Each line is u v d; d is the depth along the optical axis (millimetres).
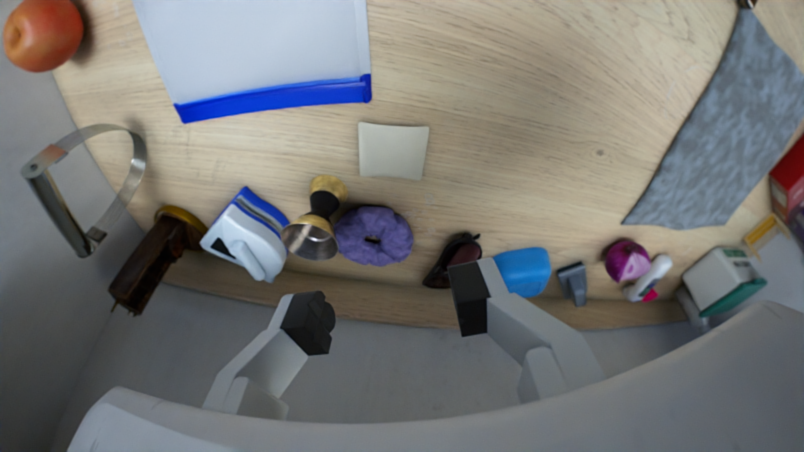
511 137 218
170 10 131
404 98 199
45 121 155
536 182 253
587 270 379
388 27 159
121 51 150
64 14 89
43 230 174
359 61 177
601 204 268
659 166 214
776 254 268
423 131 216
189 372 278
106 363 241
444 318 396
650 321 434
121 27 134
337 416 286
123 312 303
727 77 120
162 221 296
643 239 312
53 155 113
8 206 122
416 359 359
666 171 213
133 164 253
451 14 149
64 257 208
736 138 160
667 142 193
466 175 254
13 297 126
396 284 428
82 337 229
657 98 164
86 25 121
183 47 155
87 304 246
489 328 66
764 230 258
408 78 187
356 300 396
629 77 158
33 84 124
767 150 151
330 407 292
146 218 336
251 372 60
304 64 175
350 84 189
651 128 186
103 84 170
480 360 368
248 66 173
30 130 137
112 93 180
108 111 195
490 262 70
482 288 63
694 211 252
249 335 339
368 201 288
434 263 375
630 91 166
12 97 102
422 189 271
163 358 279
